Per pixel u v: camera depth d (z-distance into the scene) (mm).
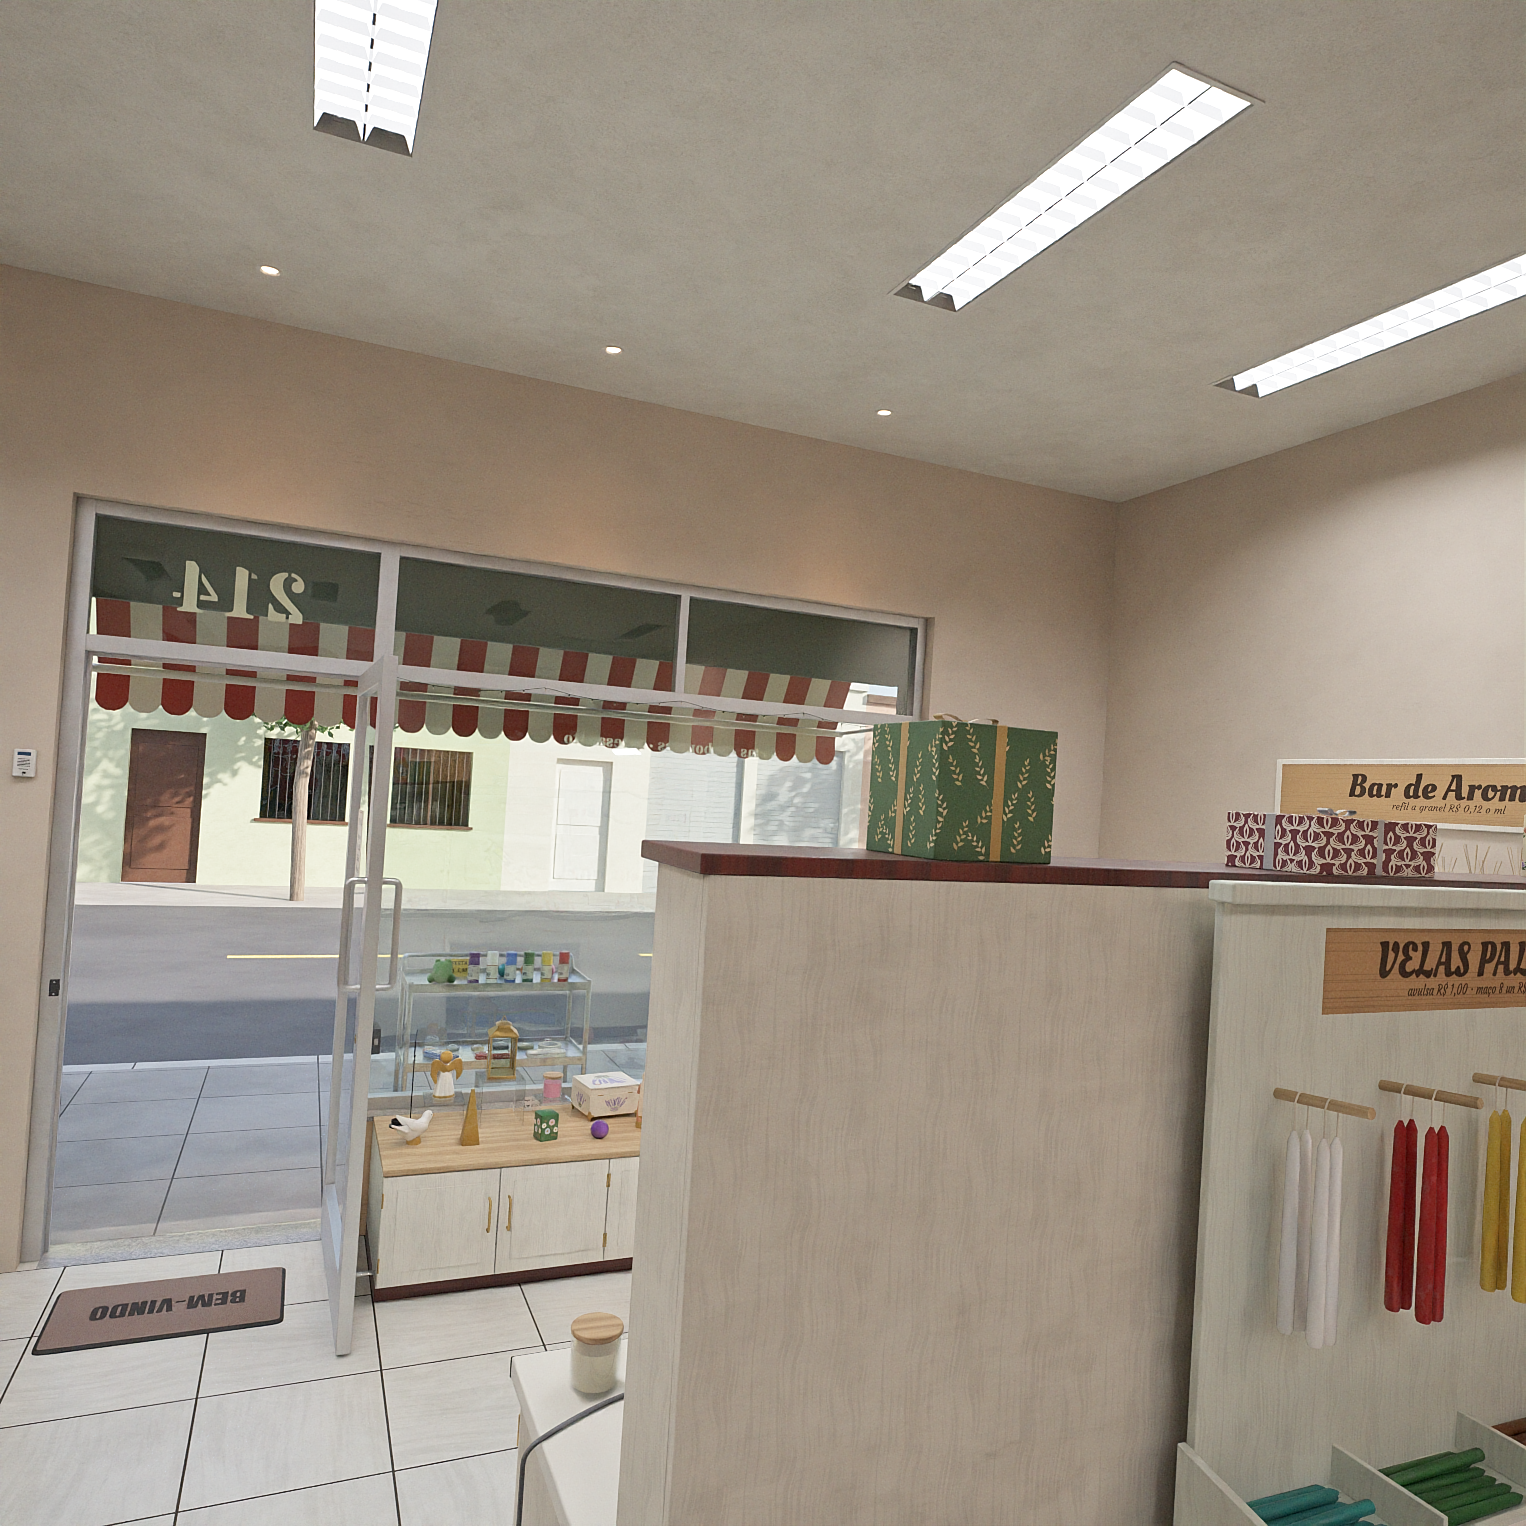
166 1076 6005
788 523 4826
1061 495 5446
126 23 2393
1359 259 3060
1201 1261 1254
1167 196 2809
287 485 3990
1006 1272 1207
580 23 2303
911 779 1238
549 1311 3621
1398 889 1342
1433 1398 1417
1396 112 2425
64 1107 5377
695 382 4299
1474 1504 1292
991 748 1219
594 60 2418
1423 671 3996
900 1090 1148
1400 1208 1322
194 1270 3754
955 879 1174
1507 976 1471
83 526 3788
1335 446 4408
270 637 4970
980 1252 1192
